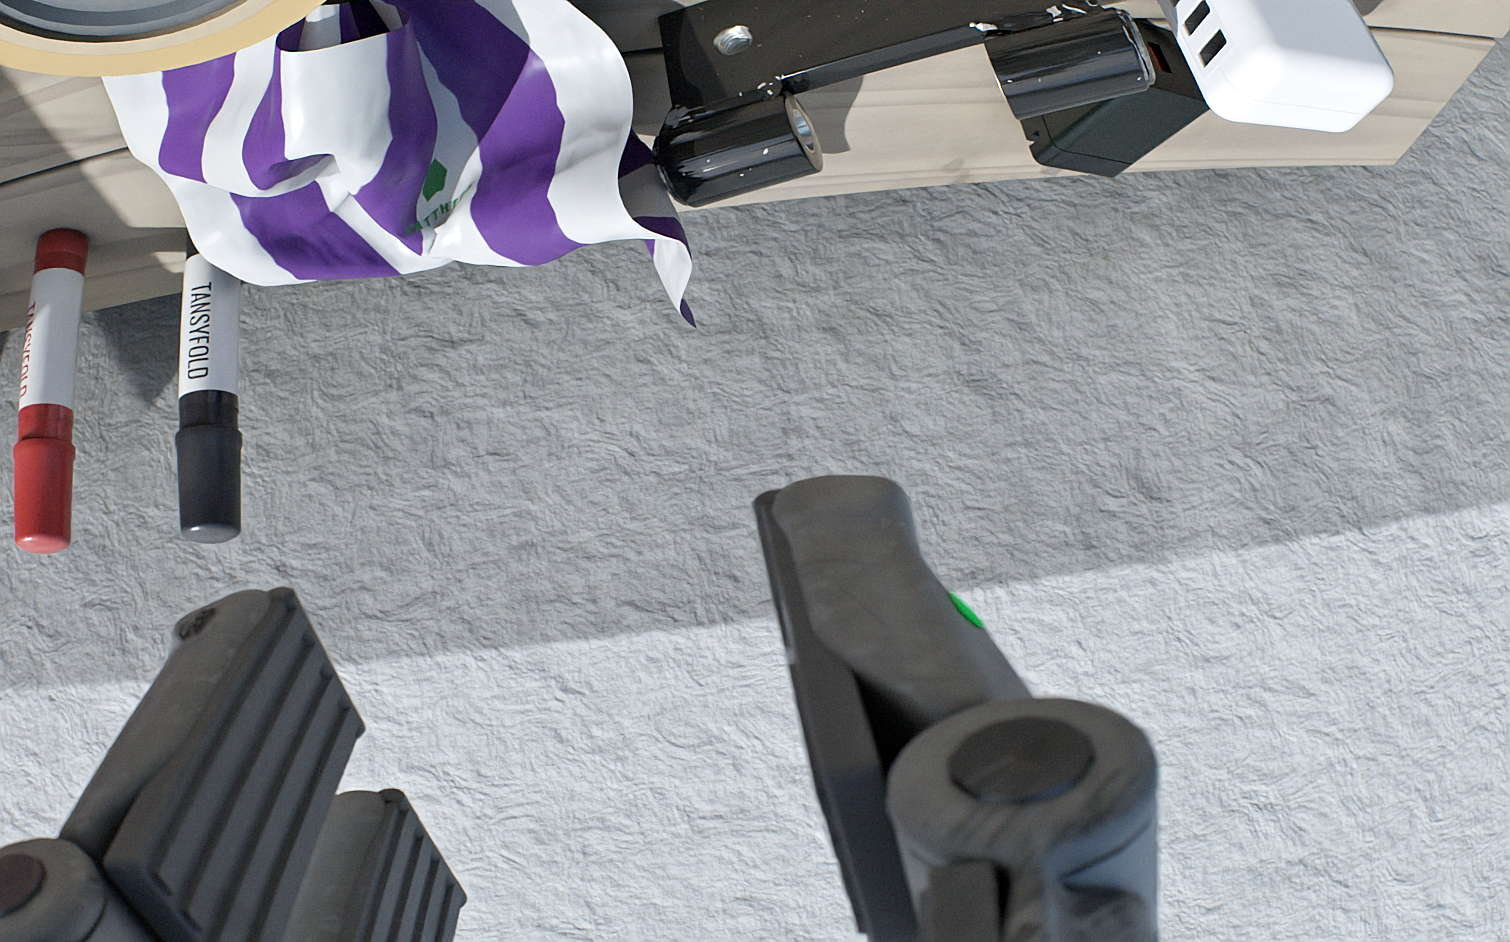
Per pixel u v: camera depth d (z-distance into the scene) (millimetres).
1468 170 478
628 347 453
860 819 75
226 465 352
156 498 438
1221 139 414
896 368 449
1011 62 267
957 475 436
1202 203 470
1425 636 414
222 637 106
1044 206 469
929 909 60
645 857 397
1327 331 452
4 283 388
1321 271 461
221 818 89
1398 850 389
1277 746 404
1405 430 439
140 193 353
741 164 293
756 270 462
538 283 462
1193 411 442
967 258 462
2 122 291
